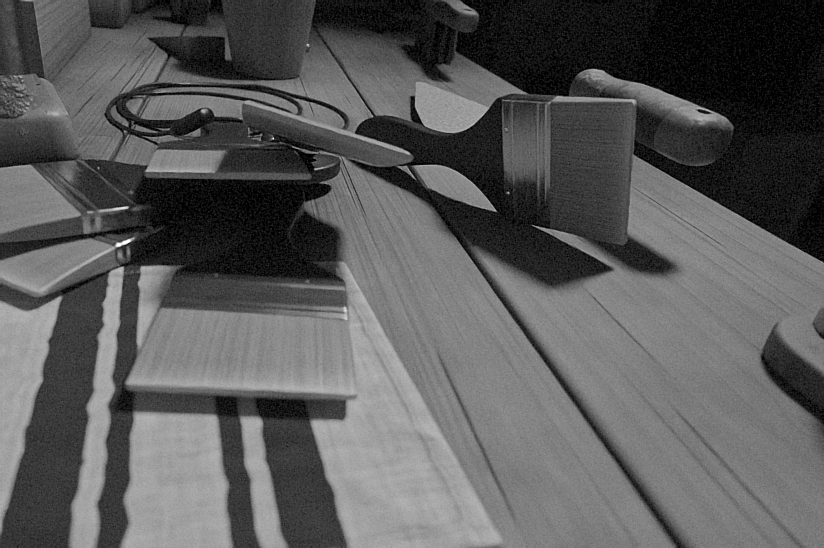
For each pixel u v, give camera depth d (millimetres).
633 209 424
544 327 277
